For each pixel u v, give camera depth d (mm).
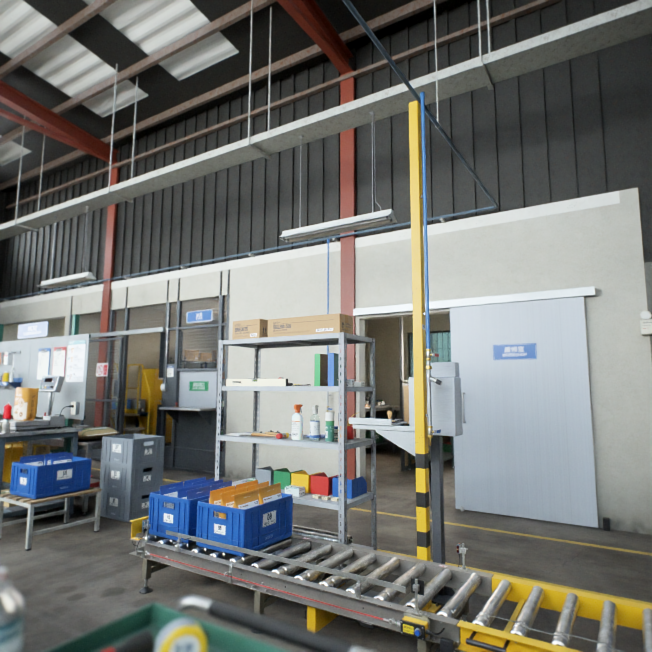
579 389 4553
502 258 5115
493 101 5367
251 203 7155
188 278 7669
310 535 3524
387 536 4114
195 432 7260
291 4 5291
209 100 7497
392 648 2343
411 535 4145
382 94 4477
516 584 2410
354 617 2226
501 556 3635
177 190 8107
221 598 2891
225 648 800
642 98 4622
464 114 5557
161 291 7982
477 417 5021
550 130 5036
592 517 4387
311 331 3437
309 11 5548
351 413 5833
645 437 4288
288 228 6751
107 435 5106
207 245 7578
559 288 4790
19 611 619
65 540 3971
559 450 4587
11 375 5418
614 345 4489
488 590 2475
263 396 6613
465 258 5327
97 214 9285
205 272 7479
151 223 8353
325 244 6341
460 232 5389
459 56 5668
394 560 2702
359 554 2873
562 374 4643
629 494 4304
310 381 6232
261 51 6629
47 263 10032
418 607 2160
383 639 2427
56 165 9719
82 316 9553
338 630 2515
